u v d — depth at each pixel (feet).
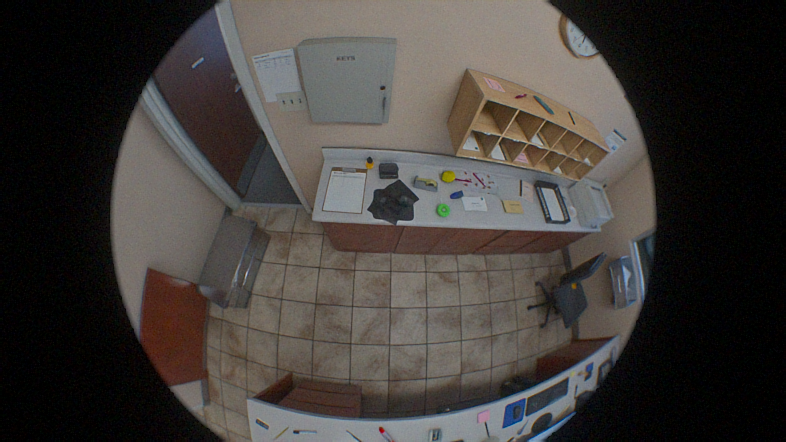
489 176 4.246
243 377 4.055
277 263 5.804
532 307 5.390
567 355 3.688
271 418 2.098
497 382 4.488
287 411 2.233
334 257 6.044
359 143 3.801
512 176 4.313
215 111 4.260
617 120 2.043
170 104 2.506
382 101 2.638
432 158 4.000
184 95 2.843
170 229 3.480
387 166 3.866
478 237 4.534
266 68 2.189
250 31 1.579
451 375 4.669
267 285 5.467
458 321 5.408
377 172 4.040
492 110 2.595
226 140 5.137
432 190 3.882
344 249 5.575
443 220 3.668
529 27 1.404
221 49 3.430
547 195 4.142
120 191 1.731
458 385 4.511
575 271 4.161
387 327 5.258
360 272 5.904
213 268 4.410
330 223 3.890
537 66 1.913
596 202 3.404
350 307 5.437
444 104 2.902
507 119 2.247
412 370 4.729
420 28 1.805
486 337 5.186
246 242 4.849
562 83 1.996
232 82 4.594
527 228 3.759
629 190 3.248
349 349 4.907
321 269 5.850
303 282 5.629
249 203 6.608
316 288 5.591
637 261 2.868
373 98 2.592
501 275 6.096
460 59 2.149
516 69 2.080
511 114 2.141
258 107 2.801
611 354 2.457
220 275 4.360
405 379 4.601
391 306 5.529
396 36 1.935
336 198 3.700
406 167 4.151
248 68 2.105
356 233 4.417
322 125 3.362
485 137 2.890
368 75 2.254
